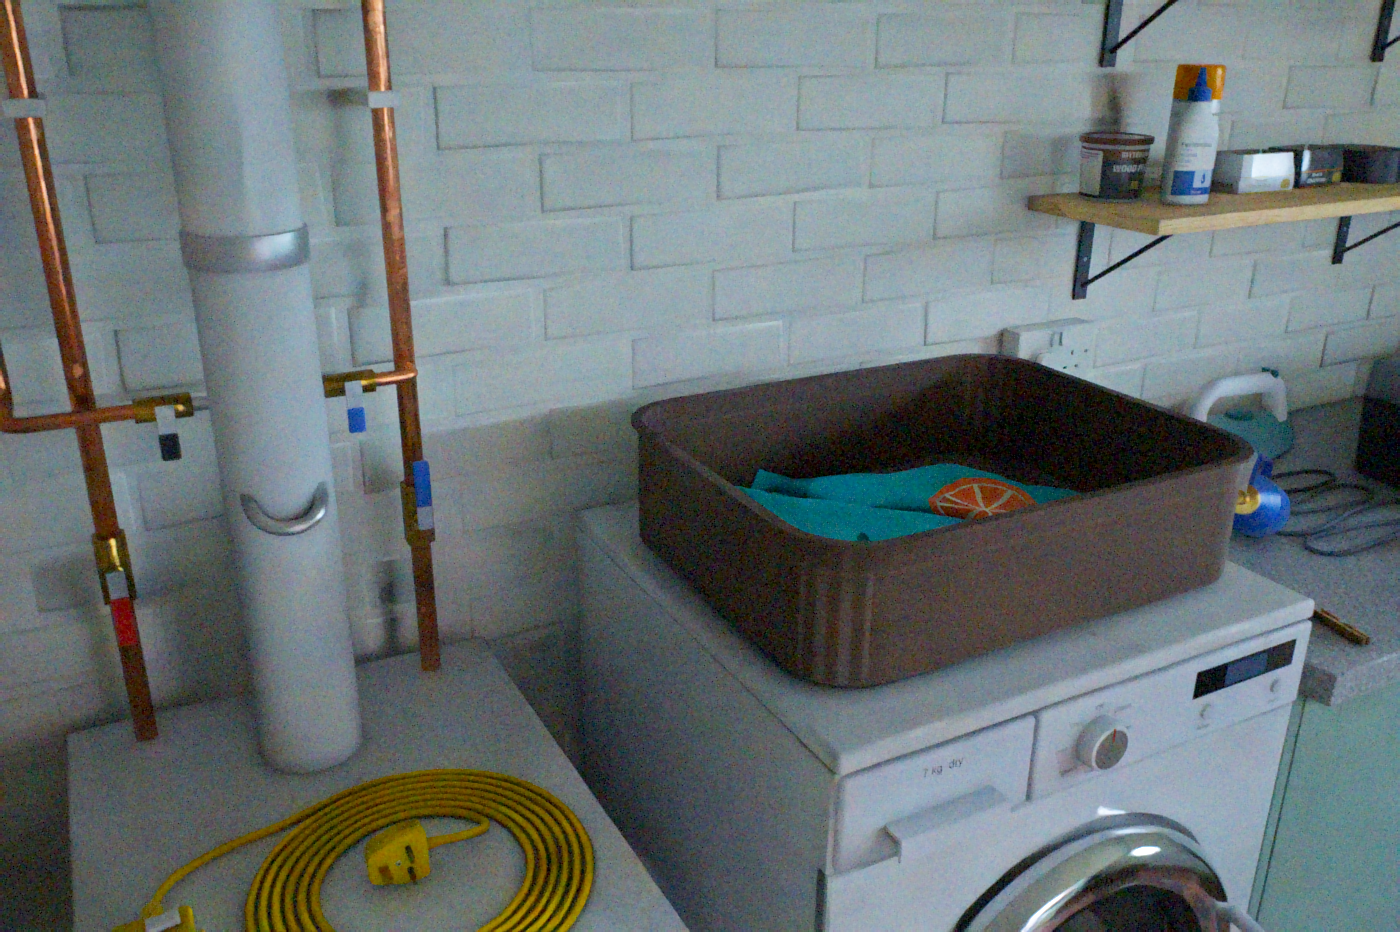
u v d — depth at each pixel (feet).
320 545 3.580
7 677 3.947
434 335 4.269
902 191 5.057
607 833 3.520
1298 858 4.645
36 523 3.834
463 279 4.247
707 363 4.858
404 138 4.000
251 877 3.331
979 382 5.049
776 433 4.666
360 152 3.950
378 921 3.173
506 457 4.564
